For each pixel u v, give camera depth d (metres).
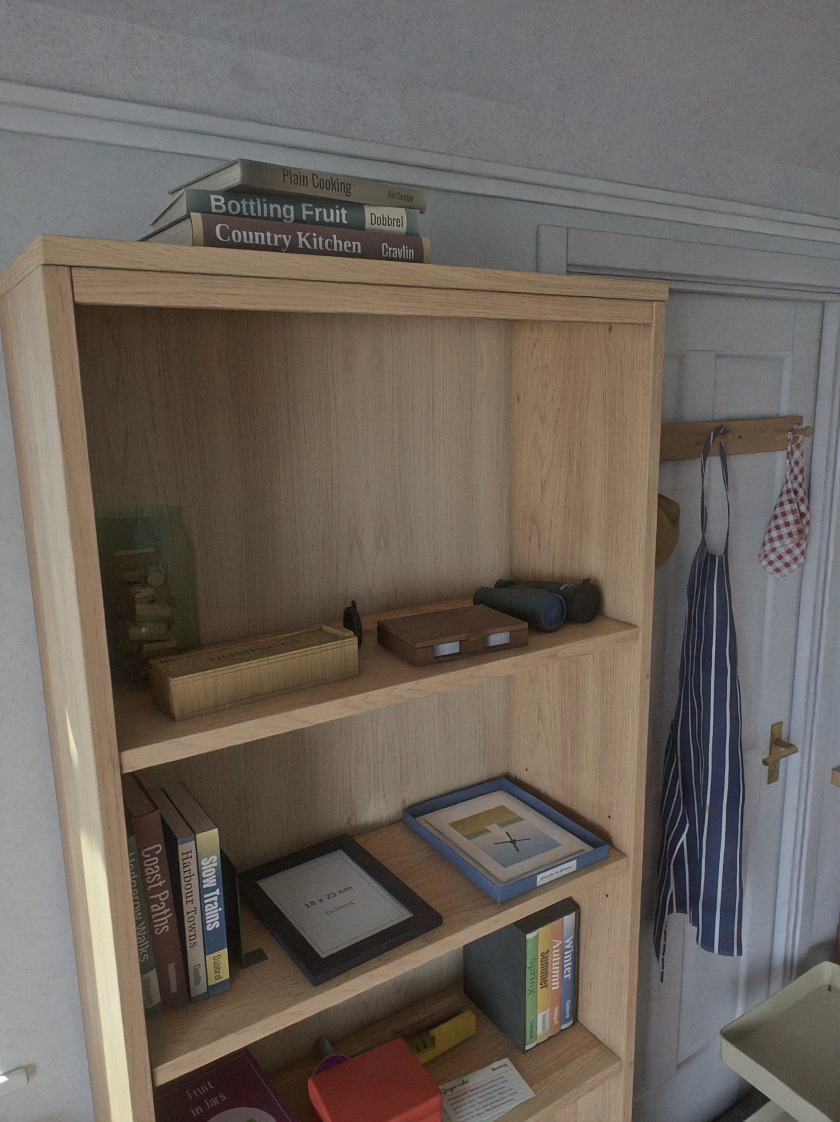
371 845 1.204
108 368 0.937
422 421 1.178
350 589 1.158
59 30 0.871
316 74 1.029
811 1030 1.854
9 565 0.929
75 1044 1.065
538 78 1.158
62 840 0.994
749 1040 1.829
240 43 0.969
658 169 1.369
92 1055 1.015
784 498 1.674
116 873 0.752
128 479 0.969
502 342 1.232
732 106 1.336
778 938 2.048
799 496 1.694
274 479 1.069
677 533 1.360
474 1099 1.166
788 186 1.556
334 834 1.212
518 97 1.182
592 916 1.250
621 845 1.176
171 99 0.942
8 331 0.832
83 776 0.786
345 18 0.978
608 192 1.293
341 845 1.172
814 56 1.263
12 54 0.852
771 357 1.696
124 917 0.763
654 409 1.036
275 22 0.956
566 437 1.165
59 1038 1.052
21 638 0.949
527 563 1.274
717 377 1.618
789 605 1.866
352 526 1.143
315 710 0.843
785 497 1.672
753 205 1.483
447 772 1.312
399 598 1.206
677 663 1.682
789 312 1.692
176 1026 0.867
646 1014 1.840
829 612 1.856
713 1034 2.002
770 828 1.977
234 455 1.034
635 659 1.107
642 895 1.753
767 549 1.711
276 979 0.933
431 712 1.274
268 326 1.031
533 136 1.222
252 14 0.938
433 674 0.925
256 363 1.030
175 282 0.697
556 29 1.080
